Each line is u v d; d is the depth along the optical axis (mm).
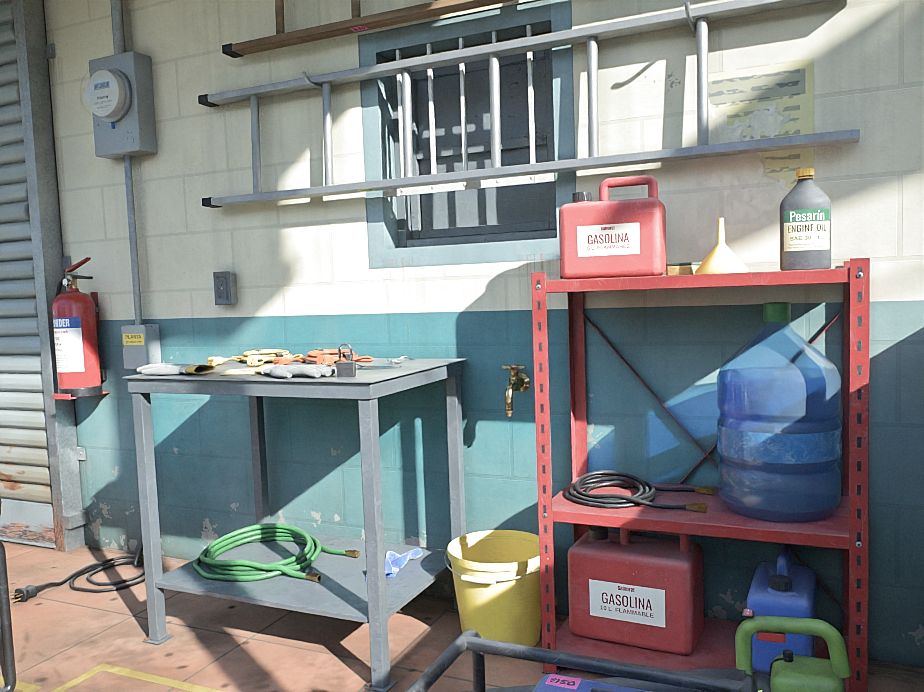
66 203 2975
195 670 2020
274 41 2419
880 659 1930
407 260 2388
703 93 1928
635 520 1809
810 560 1978
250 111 2579
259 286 2628
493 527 2342
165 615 2215
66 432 3022
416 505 2447
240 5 2559
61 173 2972
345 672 1980
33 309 3010
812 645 1721
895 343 1856
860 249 1869
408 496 2456
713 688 1097
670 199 2043
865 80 1834
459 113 2427
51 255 2963
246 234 2631
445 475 2395
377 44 2366
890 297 1852
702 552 1968
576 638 1989
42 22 2929
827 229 1755
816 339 1927
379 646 1878
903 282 1838
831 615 1969
